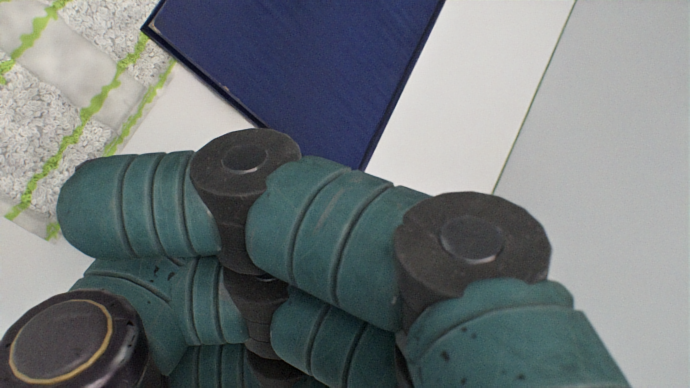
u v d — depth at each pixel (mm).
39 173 203
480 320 88
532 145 391
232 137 135
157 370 147
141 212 125
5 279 201
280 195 117
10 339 134
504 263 97
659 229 299
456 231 103
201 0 227
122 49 220
